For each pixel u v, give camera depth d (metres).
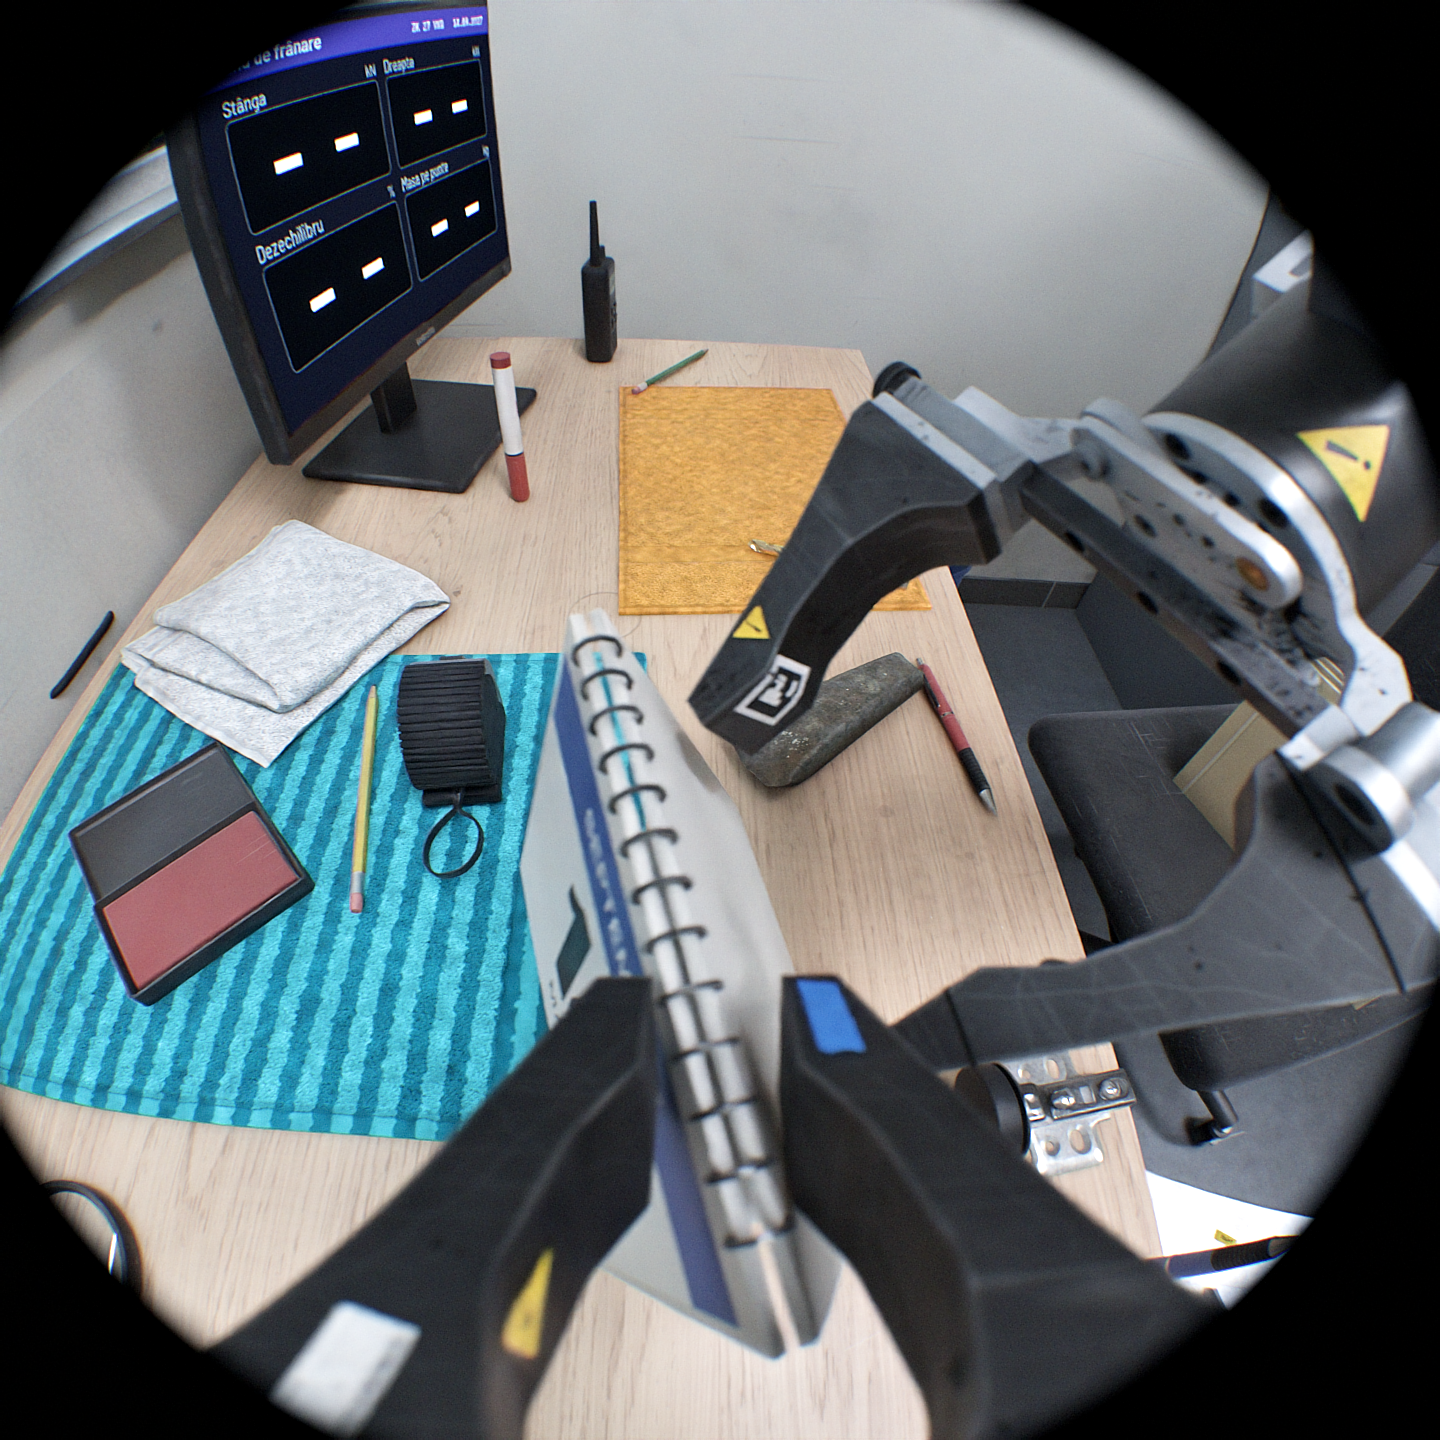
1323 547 0.094
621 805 0.122
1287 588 0.096
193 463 0.618
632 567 0.583
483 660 0.400
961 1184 0.067
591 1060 0.088
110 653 0.529
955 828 0.432
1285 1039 0.594
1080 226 1.076
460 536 0.609
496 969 0.360
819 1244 0.105
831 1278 0.103
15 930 0.352
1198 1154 0.937
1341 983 0.082
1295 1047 0.591
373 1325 0.052
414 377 0.820
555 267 1.162
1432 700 0.697
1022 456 0.138
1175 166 0.972
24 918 0.358
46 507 0.448
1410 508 0.091
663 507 0.642
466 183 0.646
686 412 0.766
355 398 0.557
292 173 0.417
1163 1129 0.964
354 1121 0.308
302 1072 0.321
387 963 0.359
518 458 0.612
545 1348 0.069
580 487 0.666
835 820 0.433
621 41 0.897
